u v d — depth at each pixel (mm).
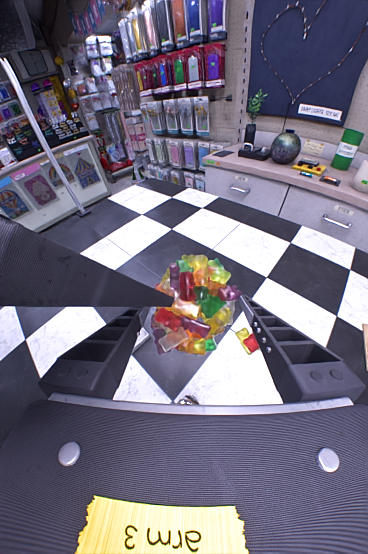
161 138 1232
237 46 584
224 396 305
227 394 307
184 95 950
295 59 488
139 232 657
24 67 1518
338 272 456
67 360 64
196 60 667
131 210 777
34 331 424
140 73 905
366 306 382
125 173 3342
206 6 477
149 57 819
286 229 595
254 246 551
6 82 1469
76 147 1898
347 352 324
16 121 1884
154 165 1484
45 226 2133
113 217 753
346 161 577
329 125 610
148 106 1040
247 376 323
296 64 502
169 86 874
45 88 1725
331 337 349
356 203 479
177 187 892
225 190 836
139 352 372
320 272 462
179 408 50
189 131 1026
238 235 593
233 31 533
